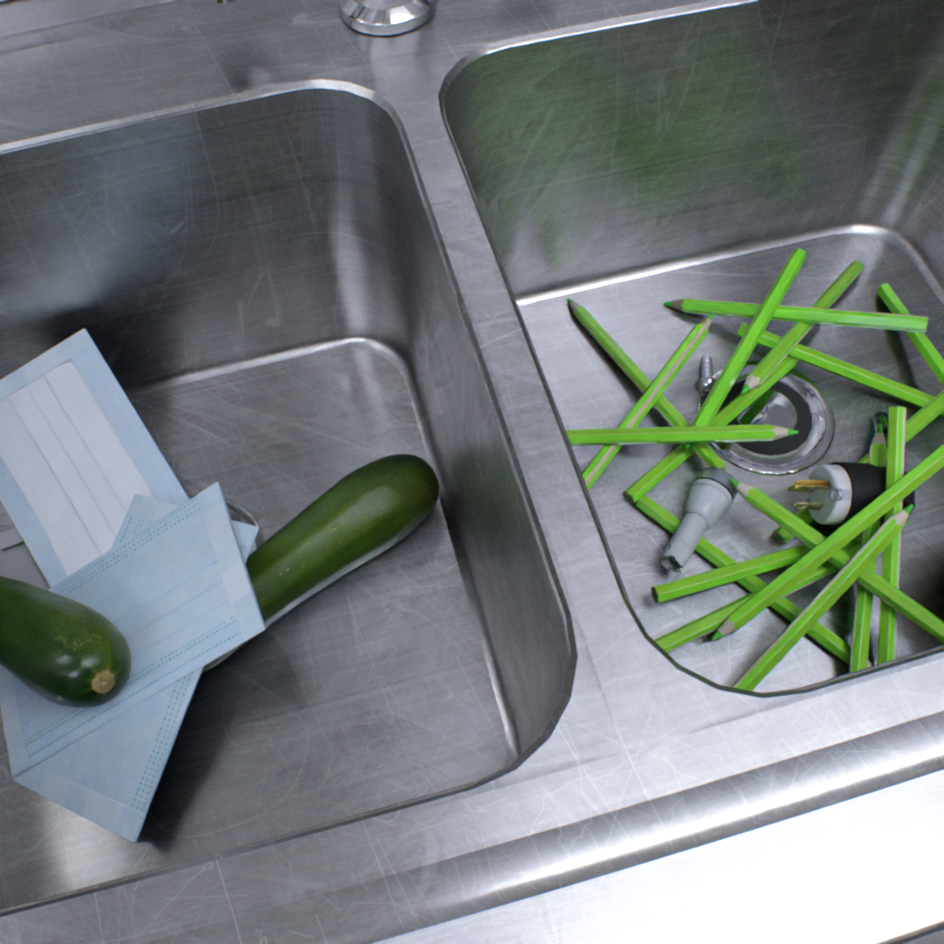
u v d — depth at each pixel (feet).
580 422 2.018
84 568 1.771
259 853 0.978
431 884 0.953
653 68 1.760
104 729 1.631
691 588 1.748
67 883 1.584
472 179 1.818
